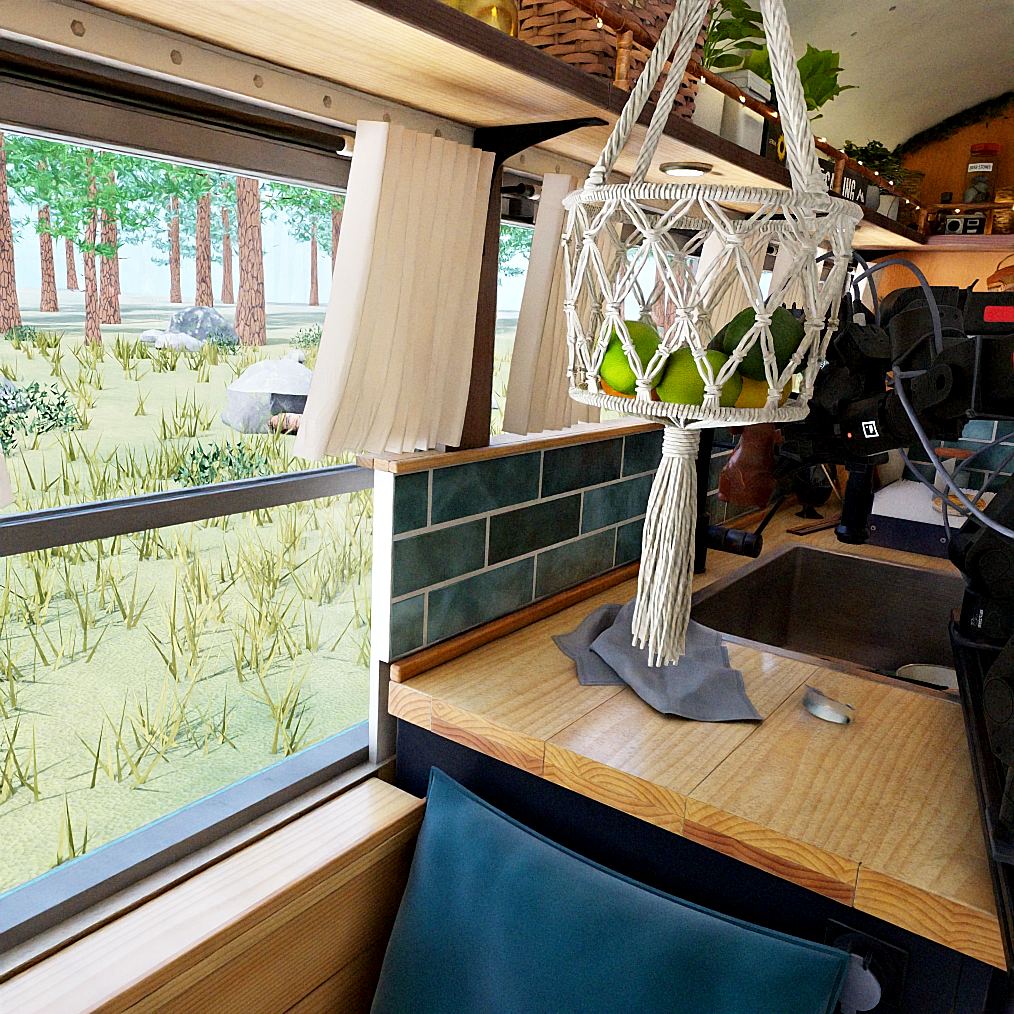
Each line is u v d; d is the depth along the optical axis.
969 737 0.872
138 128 0.665
